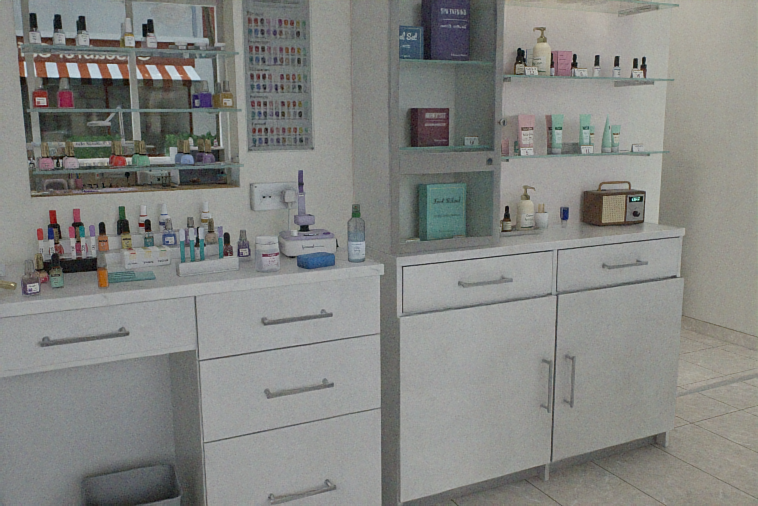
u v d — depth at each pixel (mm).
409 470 2213
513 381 2342
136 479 1988
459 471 2301
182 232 1753
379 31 2074
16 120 1883
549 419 2438
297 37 2178
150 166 2044
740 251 3936
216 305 1730
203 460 1799
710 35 3991
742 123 3859
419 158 2119
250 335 1781
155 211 2077
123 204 2035
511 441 2378
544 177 2668
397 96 2056
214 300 1726
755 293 3875
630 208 2687
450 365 2220
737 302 3980
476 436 2309
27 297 1560
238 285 1724
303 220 2041
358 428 1962
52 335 1577
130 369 2098
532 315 2334
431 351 2180
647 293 2552
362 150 2249
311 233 2038
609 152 2523
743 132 3858
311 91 2229
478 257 2220
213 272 1791
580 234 2484
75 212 1945
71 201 1973
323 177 2292
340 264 1893
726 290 4037
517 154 2596
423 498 2334
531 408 2395
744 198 3886
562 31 2600
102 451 2099
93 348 1619
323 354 1879
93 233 1834
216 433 1782
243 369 1787
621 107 2781
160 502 1818
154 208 2074
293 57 2183
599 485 2470
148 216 2071
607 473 2553
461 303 2223
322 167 2285
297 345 1854
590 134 2607
